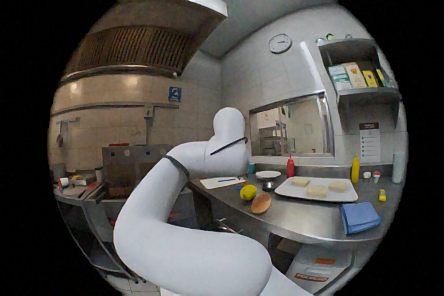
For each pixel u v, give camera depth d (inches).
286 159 33.98
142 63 29.21
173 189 6.35
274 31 29.79
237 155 8.04
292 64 28.52
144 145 33.78
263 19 29.07
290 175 28.43
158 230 2.69
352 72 10.13
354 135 16.34
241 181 30.80
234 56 51.31
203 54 53.81
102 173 21.36
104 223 9.09
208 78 56.26
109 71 21.73
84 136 17.30
